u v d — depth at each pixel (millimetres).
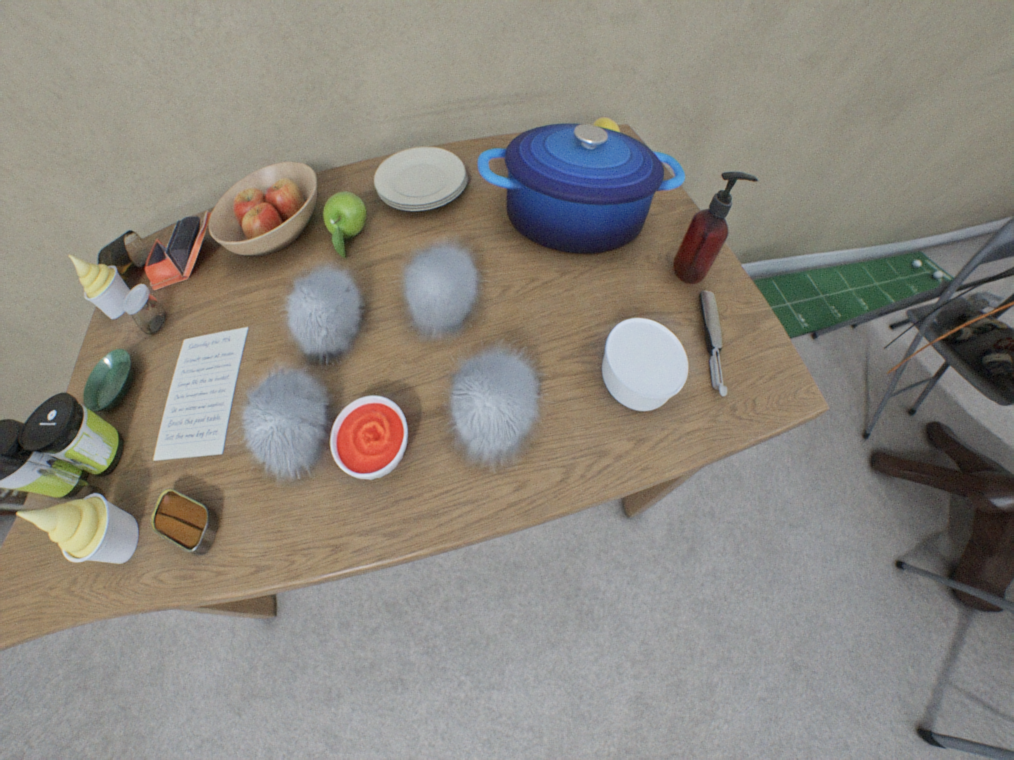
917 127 1109
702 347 574
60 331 862
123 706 885
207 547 429
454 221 701
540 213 610
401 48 670
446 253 537
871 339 1537
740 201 1268
